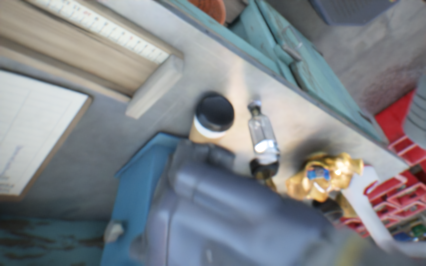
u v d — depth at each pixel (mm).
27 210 477
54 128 353
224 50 344
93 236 545
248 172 594
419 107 297
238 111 436
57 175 432
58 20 251
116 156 437
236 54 355
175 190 134
